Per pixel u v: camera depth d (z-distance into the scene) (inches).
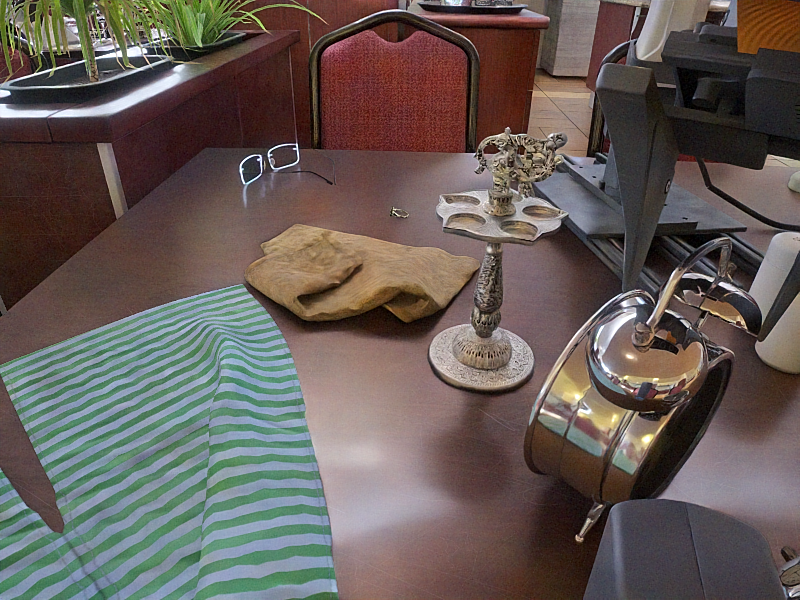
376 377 15.76
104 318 18.25
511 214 13.65
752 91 7.29
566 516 11.74
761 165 9.79
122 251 22.61
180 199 27.75
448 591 10.28
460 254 22.58
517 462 13.06
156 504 11.79
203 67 38.94
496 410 14.61
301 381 15.57
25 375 15.48
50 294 19.57
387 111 47.99
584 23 223.07
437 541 11.21
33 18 153.99
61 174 28.68
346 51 46.38
